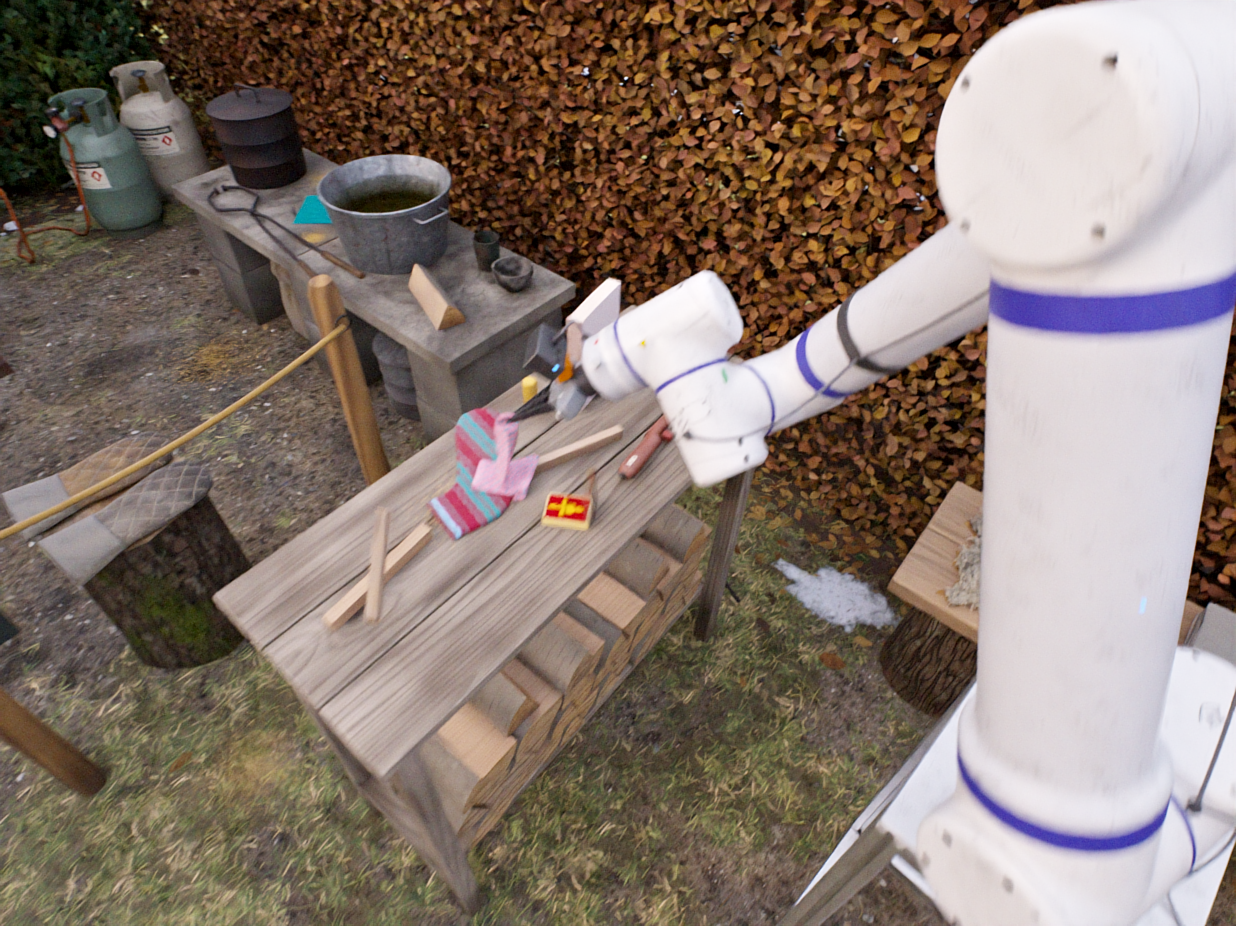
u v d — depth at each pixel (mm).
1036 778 547
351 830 1583
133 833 1553
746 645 1927
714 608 1817
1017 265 407
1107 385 407
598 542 1061
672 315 893
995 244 412
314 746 1709
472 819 1290
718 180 1910
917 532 2206
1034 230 389
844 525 2218
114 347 2727
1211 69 331
